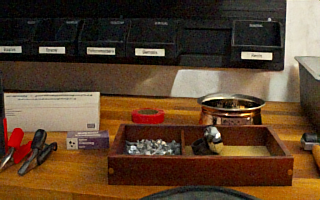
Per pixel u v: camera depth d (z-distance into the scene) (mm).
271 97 1330
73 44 1213
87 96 1082
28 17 1406
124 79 1404
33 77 1460
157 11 1334
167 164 737
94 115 1030
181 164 736
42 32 1296
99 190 726
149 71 1385
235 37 1285
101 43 1193
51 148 863
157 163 737
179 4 1318
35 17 1402
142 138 917
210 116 972
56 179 766
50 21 1347
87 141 914
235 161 732
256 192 718
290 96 1323
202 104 976
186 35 1325
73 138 909
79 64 1423
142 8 1338
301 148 920
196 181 741
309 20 1306
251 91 1338
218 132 848
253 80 1331
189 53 1339
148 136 915
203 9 1306
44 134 829
